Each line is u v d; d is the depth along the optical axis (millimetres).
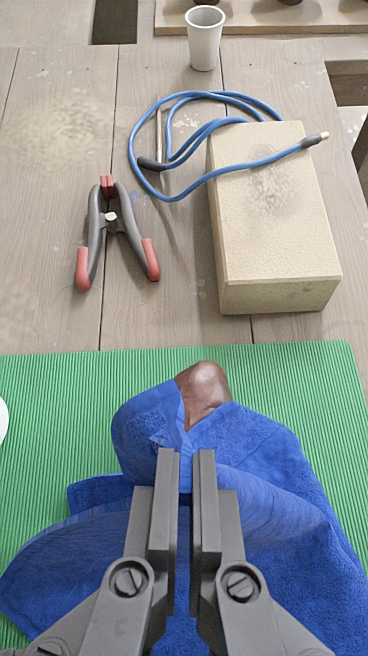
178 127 592
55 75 649
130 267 484
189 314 455
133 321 452
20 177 551
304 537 313
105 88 634
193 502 118
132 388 412
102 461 381
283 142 482
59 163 562
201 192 536
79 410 402
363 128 1005
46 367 423
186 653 304
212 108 610
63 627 94
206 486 122
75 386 414
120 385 413
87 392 411
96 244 473
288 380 414
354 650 295
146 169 555
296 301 432
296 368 419
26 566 315
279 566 319
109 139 583
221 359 425
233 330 445
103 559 308
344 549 333
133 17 1696
